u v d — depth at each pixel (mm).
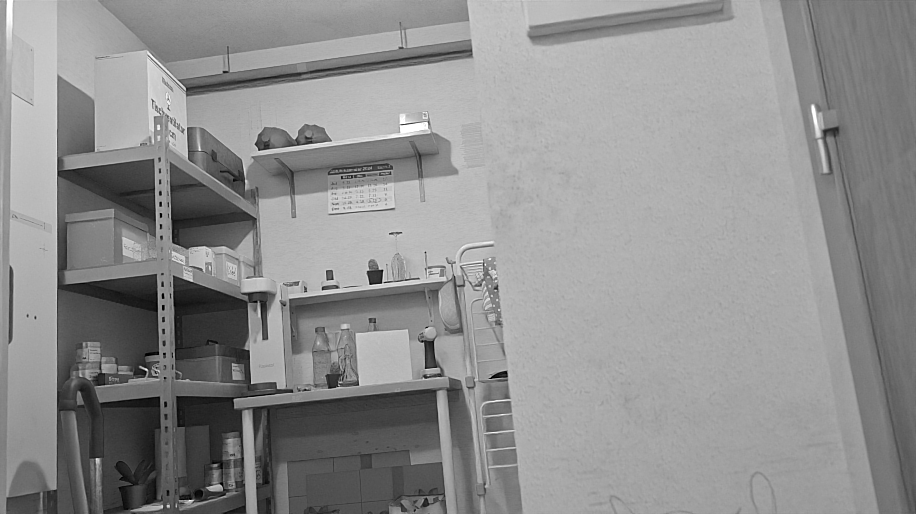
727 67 1318
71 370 2585
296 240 3488
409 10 3456
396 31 3625
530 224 1303
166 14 3292
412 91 3563
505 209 1312
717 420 1216
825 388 1209
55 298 2528
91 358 2596
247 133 3606
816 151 1088
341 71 3560
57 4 2847
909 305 939
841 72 1052
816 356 1219
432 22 3582
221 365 2975
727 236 1267
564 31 1355
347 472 3260
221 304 3443
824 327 1211
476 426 2885
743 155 1288
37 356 2402
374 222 3467
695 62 1325
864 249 1044
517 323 1275
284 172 3541
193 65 3697
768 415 1210
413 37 3611
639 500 1206
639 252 1276
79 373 2572
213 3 3244
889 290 986
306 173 3541
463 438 3257
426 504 2841
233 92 3651
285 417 3321
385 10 3436
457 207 3442
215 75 3540
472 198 3442
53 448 2428
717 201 1279
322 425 3325
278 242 3495
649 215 1285
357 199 3489
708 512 1193
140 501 2656
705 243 1268
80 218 2651
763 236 1261
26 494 2279
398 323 3373
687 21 1340
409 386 2855
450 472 2806
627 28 1349
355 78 3603
